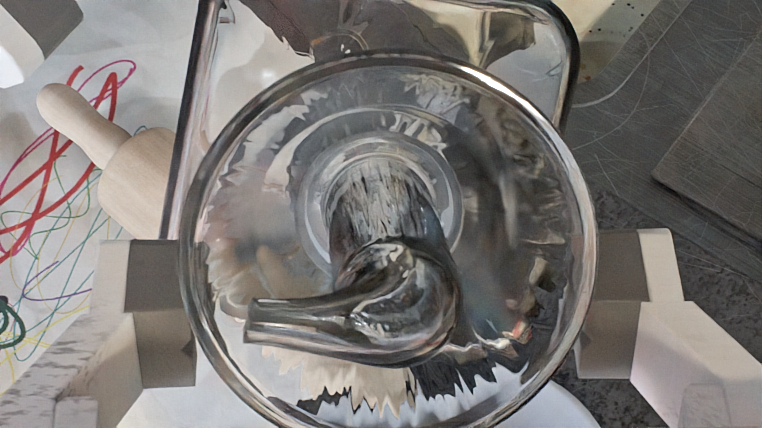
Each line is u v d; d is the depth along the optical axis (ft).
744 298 2.494
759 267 3.080
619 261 0.950
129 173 2.425
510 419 1.934
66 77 2.657
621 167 3.173
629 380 2.432
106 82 2.653
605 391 2.424
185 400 2.410
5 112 2.626
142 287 0.938
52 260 2.509
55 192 2.562
